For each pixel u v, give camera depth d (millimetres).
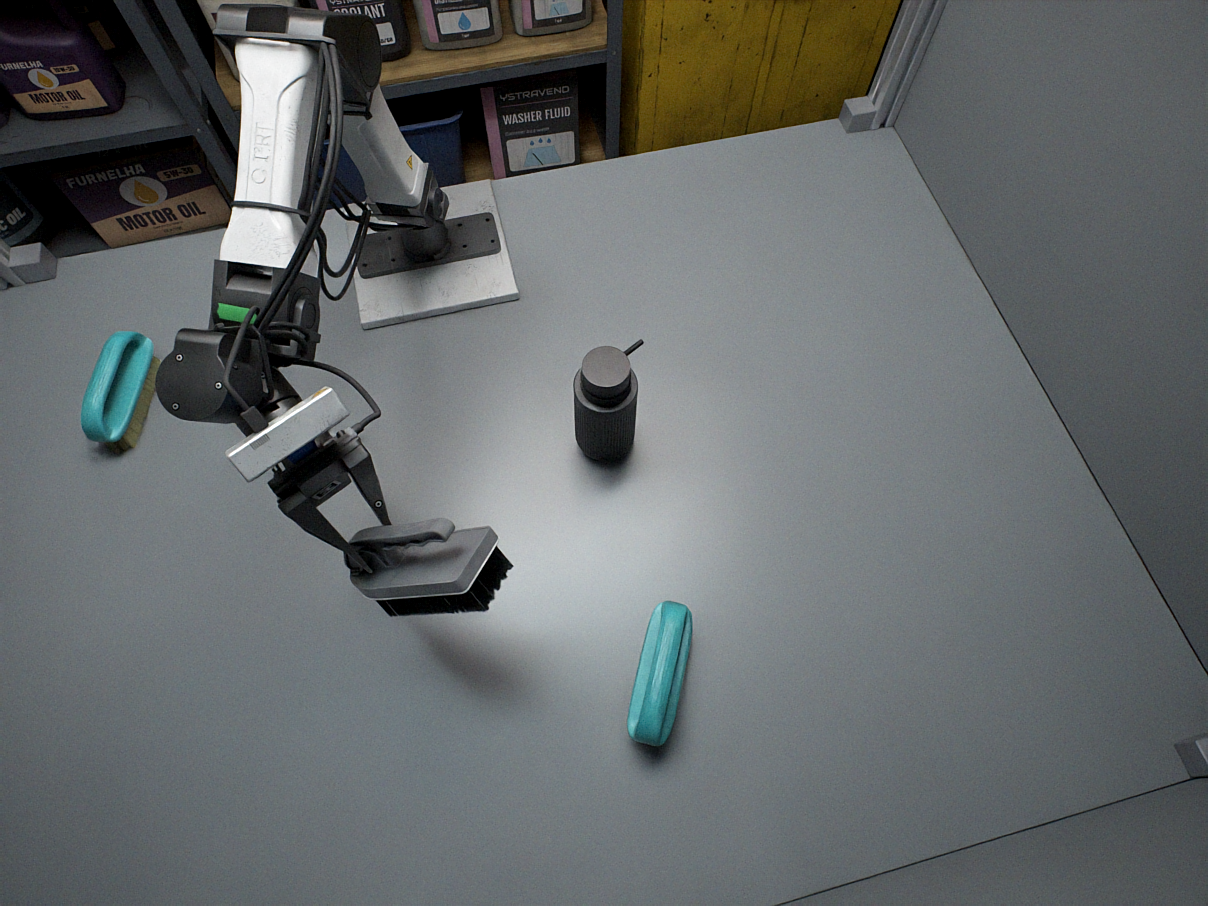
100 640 841
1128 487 890
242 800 775
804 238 1095
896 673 836
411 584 648
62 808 770
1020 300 998
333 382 984
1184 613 852
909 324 1033
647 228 1099
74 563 878
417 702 817
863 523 910
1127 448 879
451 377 989
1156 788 789
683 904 740
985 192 1018
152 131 1618
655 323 1029
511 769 790
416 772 788
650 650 803
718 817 773
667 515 911
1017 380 997
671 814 774
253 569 877
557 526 904
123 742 797
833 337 1023
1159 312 796
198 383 564
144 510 907
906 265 1076
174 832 762
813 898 727
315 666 832
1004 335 1027
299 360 676
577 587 873
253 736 801
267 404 630
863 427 965
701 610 863
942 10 1018
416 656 838
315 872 748
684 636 810
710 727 810
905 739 807
